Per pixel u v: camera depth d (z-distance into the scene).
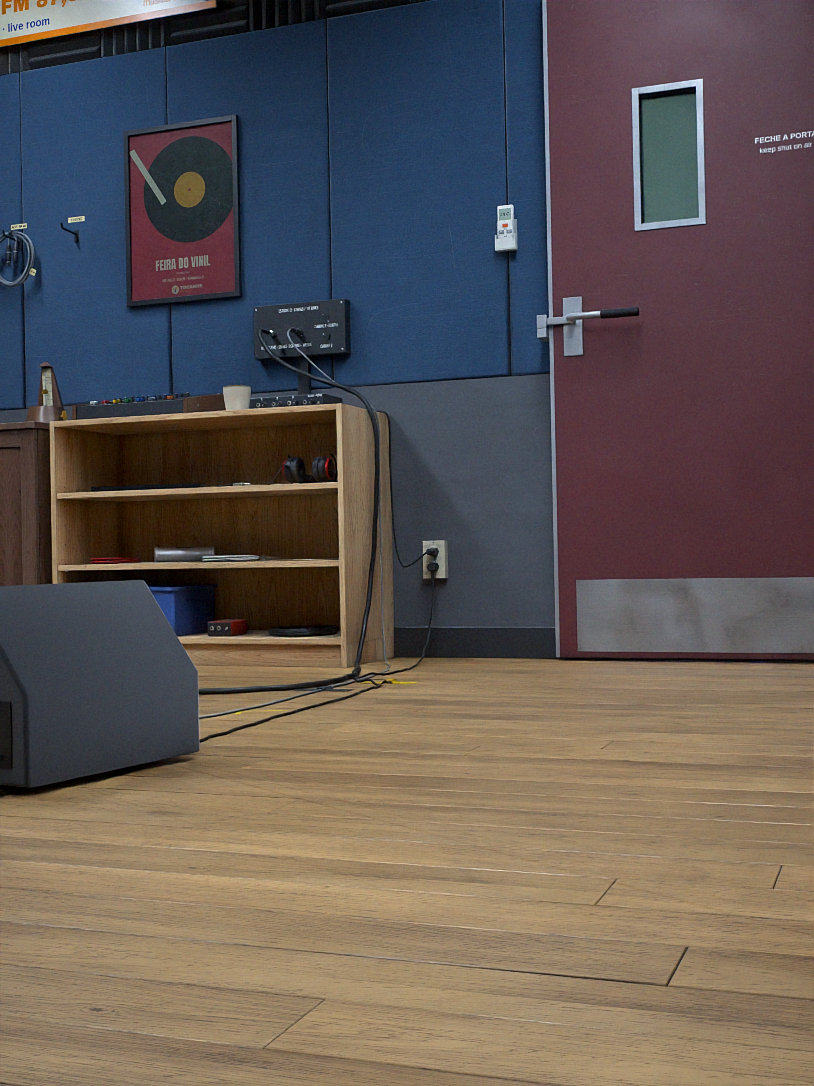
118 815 1.814
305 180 4.502
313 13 4.515
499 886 1.395
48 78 4.866
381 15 4.405
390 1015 1.014
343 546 4.018
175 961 1.161
